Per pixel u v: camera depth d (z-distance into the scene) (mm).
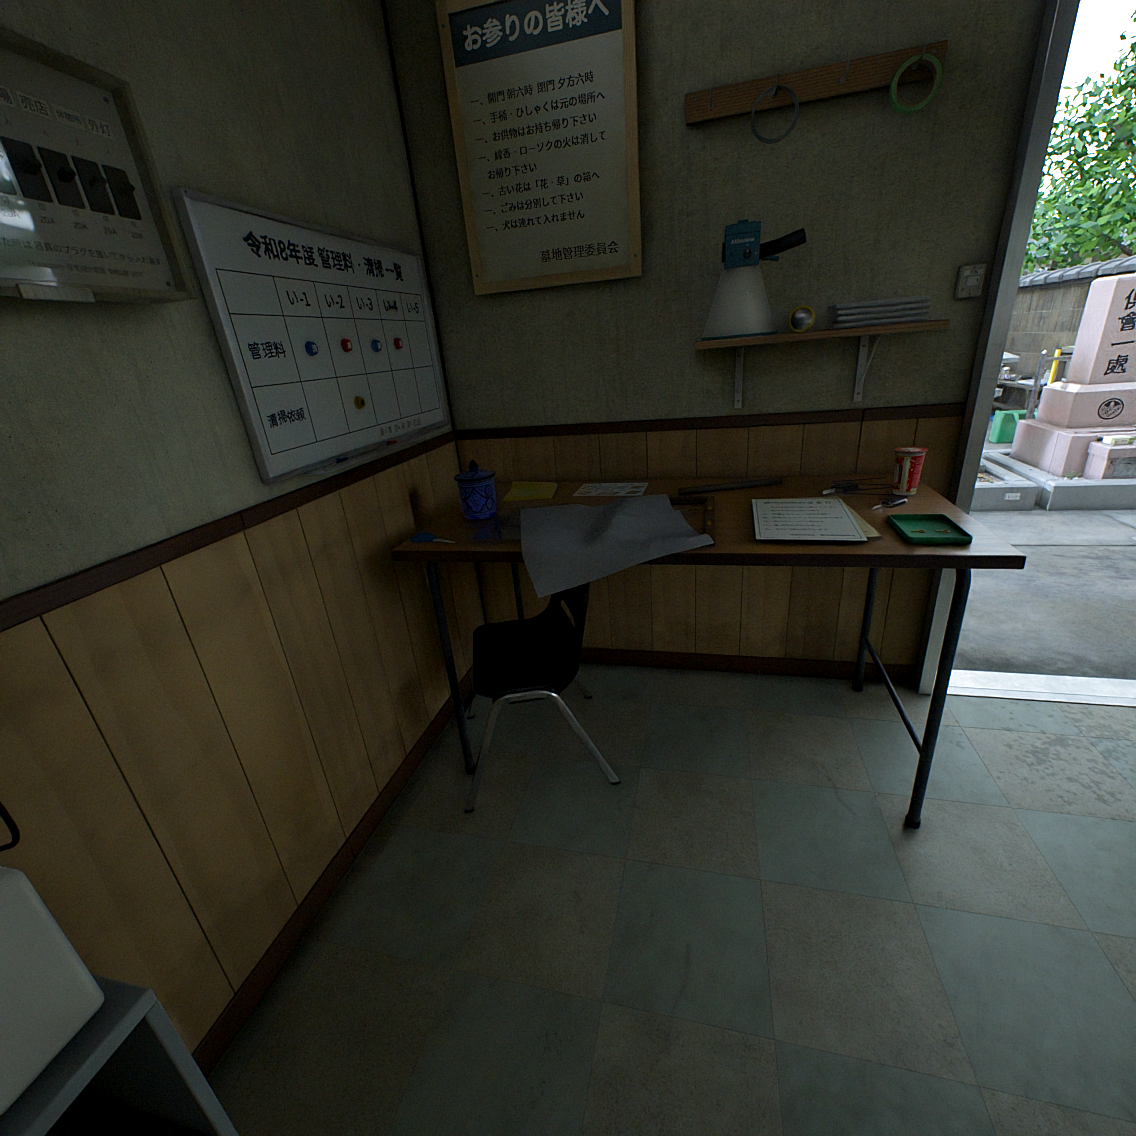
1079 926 1068
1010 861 1202
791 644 1851
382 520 1439
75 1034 402
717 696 1823
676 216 1448
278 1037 1005
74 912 754
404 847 1366
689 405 1627
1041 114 1173
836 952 1058
